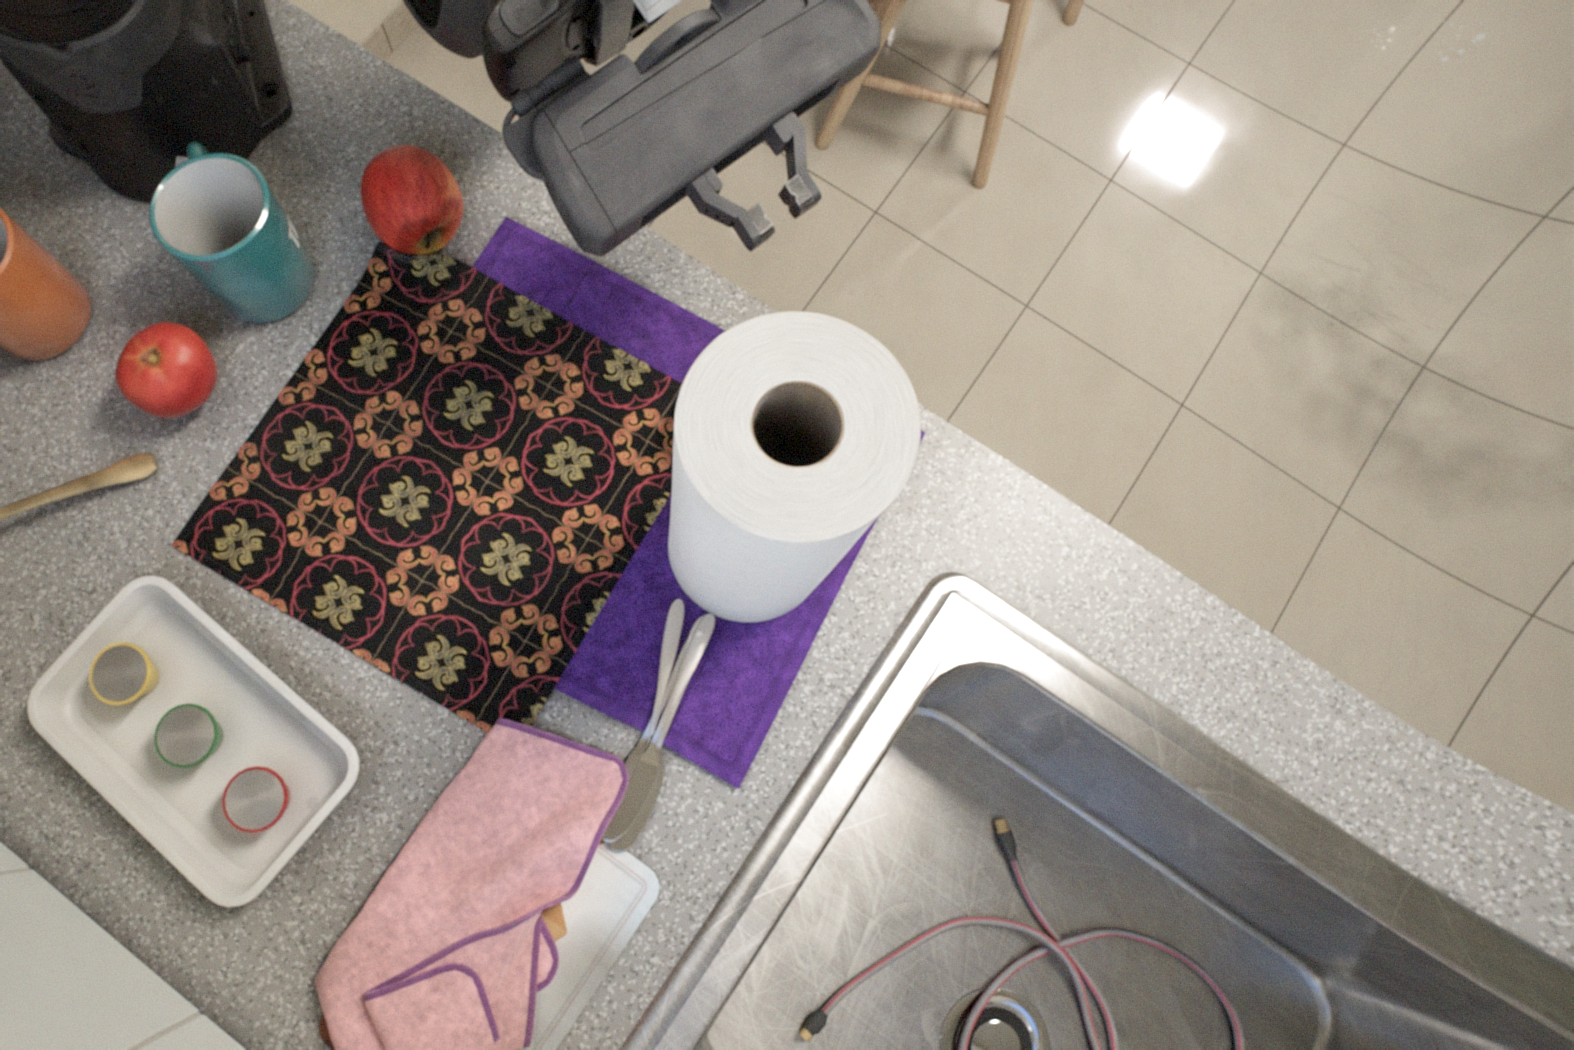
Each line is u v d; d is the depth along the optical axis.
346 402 0.660
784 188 0.501
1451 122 1.748
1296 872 0.604
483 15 0.529
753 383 0.414
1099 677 0.618
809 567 0.459
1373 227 1.708
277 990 0.579
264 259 0.609
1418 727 1.515
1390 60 1.777
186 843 0.586
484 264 0.679
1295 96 1.766
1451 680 1.531
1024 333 1.660
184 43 0.613
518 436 0.651
